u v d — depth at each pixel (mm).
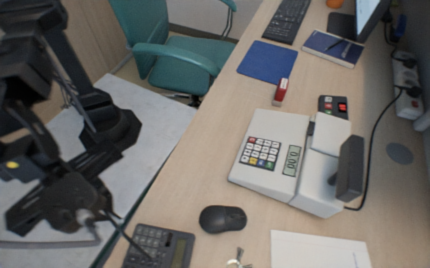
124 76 1897
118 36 1734
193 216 521
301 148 556
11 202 638
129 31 972
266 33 938
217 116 695
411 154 621
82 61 1504
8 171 230
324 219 520
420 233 505
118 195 654
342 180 402
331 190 473
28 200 277
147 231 484
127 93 893
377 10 684
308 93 758
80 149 741
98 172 308
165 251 462
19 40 321
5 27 373
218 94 750
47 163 243
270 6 1101
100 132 683
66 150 738
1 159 231
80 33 1420
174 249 464
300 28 990
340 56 842
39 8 386
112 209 351
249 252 479
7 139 1221
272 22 982
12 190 658
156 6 1167
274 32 939
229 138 648
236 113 703
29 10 380
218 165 598
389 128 676
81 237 588
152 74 1224
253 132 619
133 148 746
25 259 557
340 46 878
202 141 641
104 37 1610
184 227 507
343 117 659
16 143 250
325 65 844
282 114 640
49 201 212
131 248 466
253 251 480
